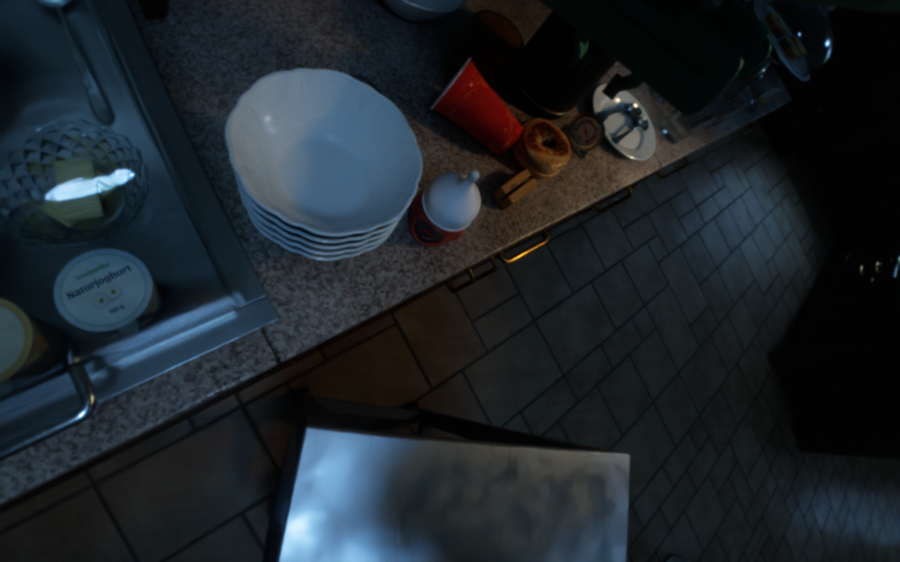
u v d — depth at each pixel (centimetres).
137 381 28.2
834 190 325.0
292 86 28.9
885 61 228.0
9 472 23.6
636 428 165.3
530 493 37.9
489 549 34.7
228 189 34.9
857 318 204.2
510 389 143.5
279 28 41.3
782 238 279.0
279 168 30.4
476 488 35.7
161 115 33.6
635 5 26.5
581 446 48.5
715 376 198.8
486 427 71.9
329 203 31.8
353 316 37.0
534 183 48.2
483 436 72.1
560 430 148.3
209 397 30.4
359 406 100.0
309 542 28.9
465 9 55.0
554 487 39.2
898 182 280.9
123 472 90.6
